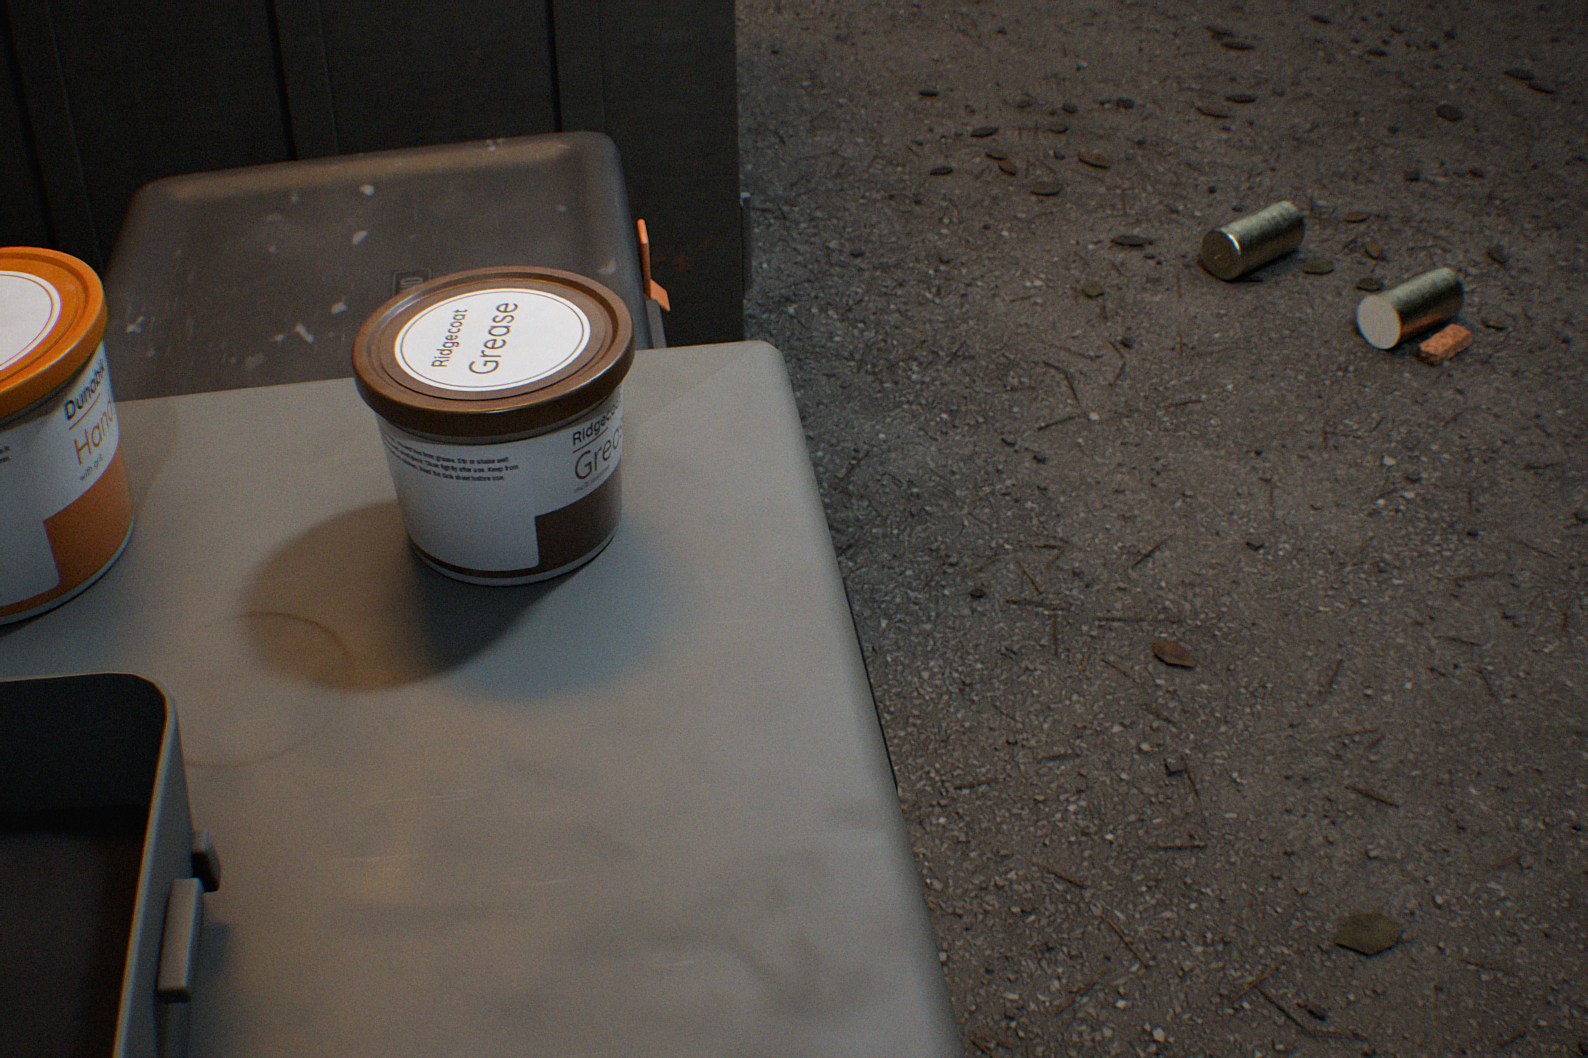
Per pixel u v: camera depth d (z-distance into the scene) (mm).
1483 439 1979
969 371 2093
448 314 575
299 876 476
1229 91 2790
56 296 560
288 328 1020
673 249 1619
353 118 1491
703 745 519
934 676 1663
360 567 587
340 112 1486
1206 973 1371
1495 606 1735
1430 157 2605
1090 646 1695
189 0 1399
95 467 564
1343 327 2181
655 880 477
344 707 532
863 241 2357
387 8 1436
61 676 442
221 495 621
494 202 1146
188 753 514
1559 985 1341
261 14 1418
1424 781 1537
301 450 644
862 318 2193
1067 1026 1333
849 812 497
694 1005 442
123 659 549
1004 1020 1339
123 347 1007
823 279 2273
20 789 457
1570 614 1722
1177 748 1580
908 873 483
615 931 462
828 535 609
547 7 1459
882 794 505
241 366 986
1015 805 1527
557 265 1075
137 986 363
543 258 1082
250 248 1104
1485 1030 1309
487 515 556
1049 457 1950
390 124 1500
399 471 562
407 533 602
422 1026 435
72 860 438
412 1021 436
